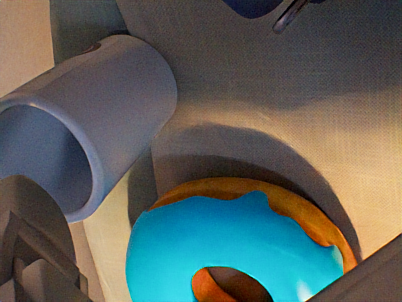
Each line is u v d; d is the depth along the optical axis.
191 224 0.260
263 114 0.266
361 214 0.269
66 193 0.253
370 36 0.234
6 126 0.245
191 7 0.256
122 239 0.329
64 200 0.250
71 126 0.219
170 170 0.296
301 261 0.248
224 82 0.267
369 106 0.247
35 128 0.260
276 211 0.254
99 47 0.258
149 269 0.280
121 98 0.240
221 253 0.258
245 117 0.270
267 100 0.263
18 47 0.549
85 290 0.165
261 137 0.272
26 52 0.558
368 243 0.274
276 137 0.269
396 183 0.258
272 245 0.249
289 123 0.263
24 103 0.223
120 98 0.239
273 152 0.273
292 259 0.248
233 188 0.266
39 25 0.570
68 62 0.247
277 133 0.268
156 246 0.271
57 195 0.252
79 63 0.244
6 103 0.226
